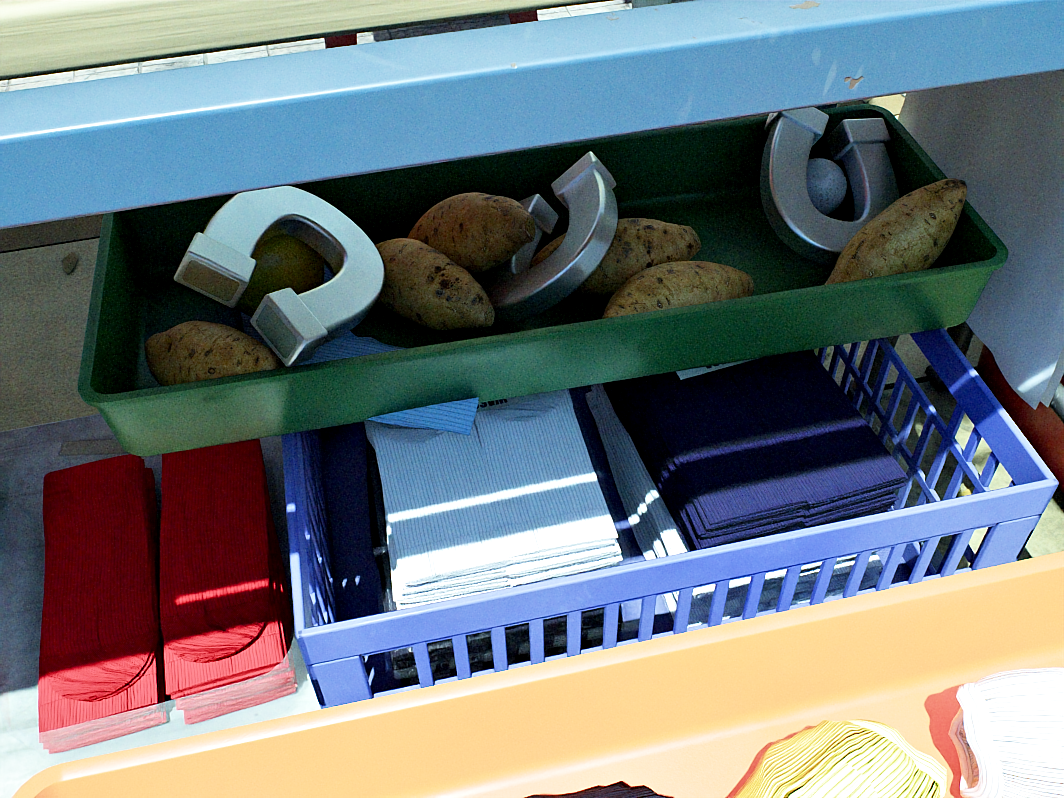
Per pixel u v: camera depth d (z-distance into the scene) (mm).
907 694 434
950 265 699
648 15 268
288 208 633
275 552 779
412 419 627
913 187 733
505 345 599
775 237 752
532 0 266
